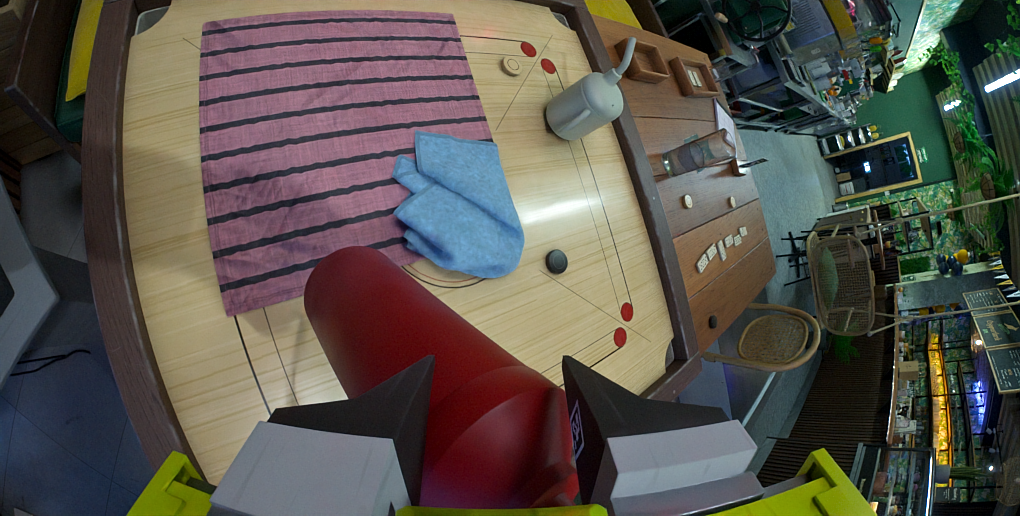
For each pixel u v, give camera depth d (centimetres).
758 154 328.9
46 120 28.4
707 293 78.1
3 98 22.5
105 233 18.5
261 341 27.5
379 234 35.4
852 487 6.1
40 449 35.5
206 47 26.1
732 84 182.2
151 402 19.2
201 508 5.4
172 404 21.5
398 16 39.6
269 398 27.0
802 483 7.3
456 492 10.8
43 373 42.6
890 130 496.0
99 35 16.9
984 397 271.8
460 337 15.7
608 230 54.2
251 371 26.5
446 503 10.8
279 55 30.9
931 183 447.5
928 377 426.4
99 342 56.9
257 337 27.4
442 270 38.8
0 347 10.7
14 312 12.5
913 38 239.4
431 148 39.6
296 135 31.6
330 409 8.8
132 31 20.6
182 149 24.8
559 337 46.1
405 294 18.9
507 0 50.7
